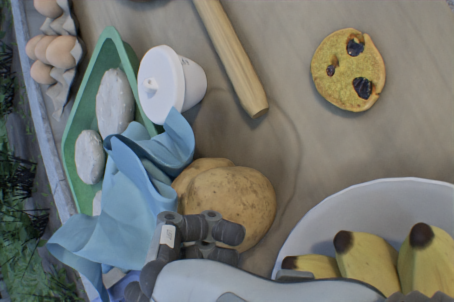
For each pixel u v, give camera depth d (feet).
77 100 1.348
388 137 0.573
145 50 1.082
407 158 0.551
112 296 0.965
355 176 0.634
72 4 1.492
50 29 1.606
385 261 0.445
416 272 0.376
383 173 0.590
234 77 0.730
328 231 0.631
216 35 0.751
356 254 0.445
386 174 0.586
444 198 0.448
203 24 0.869
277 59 0.723
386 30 0.540
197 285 0.340
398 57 0.533
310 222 0.639
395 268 0.450
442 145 0.500
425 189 0.467
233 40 0.740
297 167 0.732
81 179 1.609
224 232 0.541
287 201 0.766
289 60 0.701
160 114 0.821
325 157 0.677
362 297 0.273
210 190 0.620
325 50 0.607
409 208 0.507
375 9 0.546
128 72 1.001
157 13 1.006
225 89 0.850
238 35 0.790
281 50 0.711
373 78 0.550
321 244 0.653
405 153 0.553
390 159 0.576
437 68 0.486
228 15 0.801
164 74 0.785
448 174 0.498
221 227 0.545
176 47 0.964
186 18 0.913
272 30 0.718
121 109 1.105
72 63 1.340
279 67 0.723
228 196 0.616
